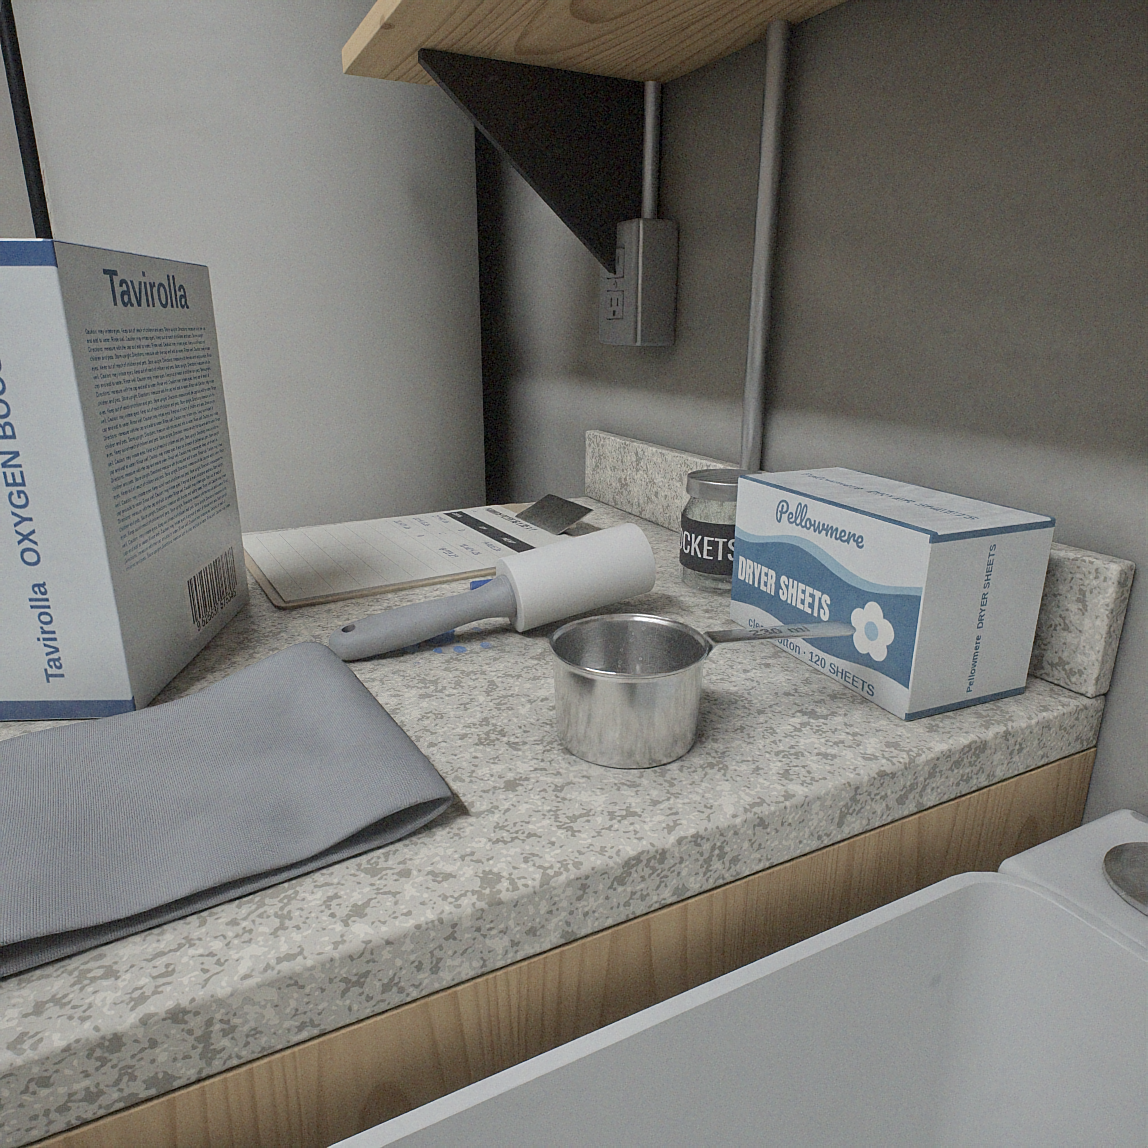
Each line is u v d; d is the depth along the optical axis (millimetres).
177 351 492
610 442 910
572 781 376
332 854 320
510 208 1113
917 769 400
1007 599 437
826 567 477
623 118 757
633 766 385
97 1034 245
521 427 1180
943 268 527
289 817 328
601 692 374
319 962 274
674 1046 326
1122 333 436
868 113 563
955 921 399
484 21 604
